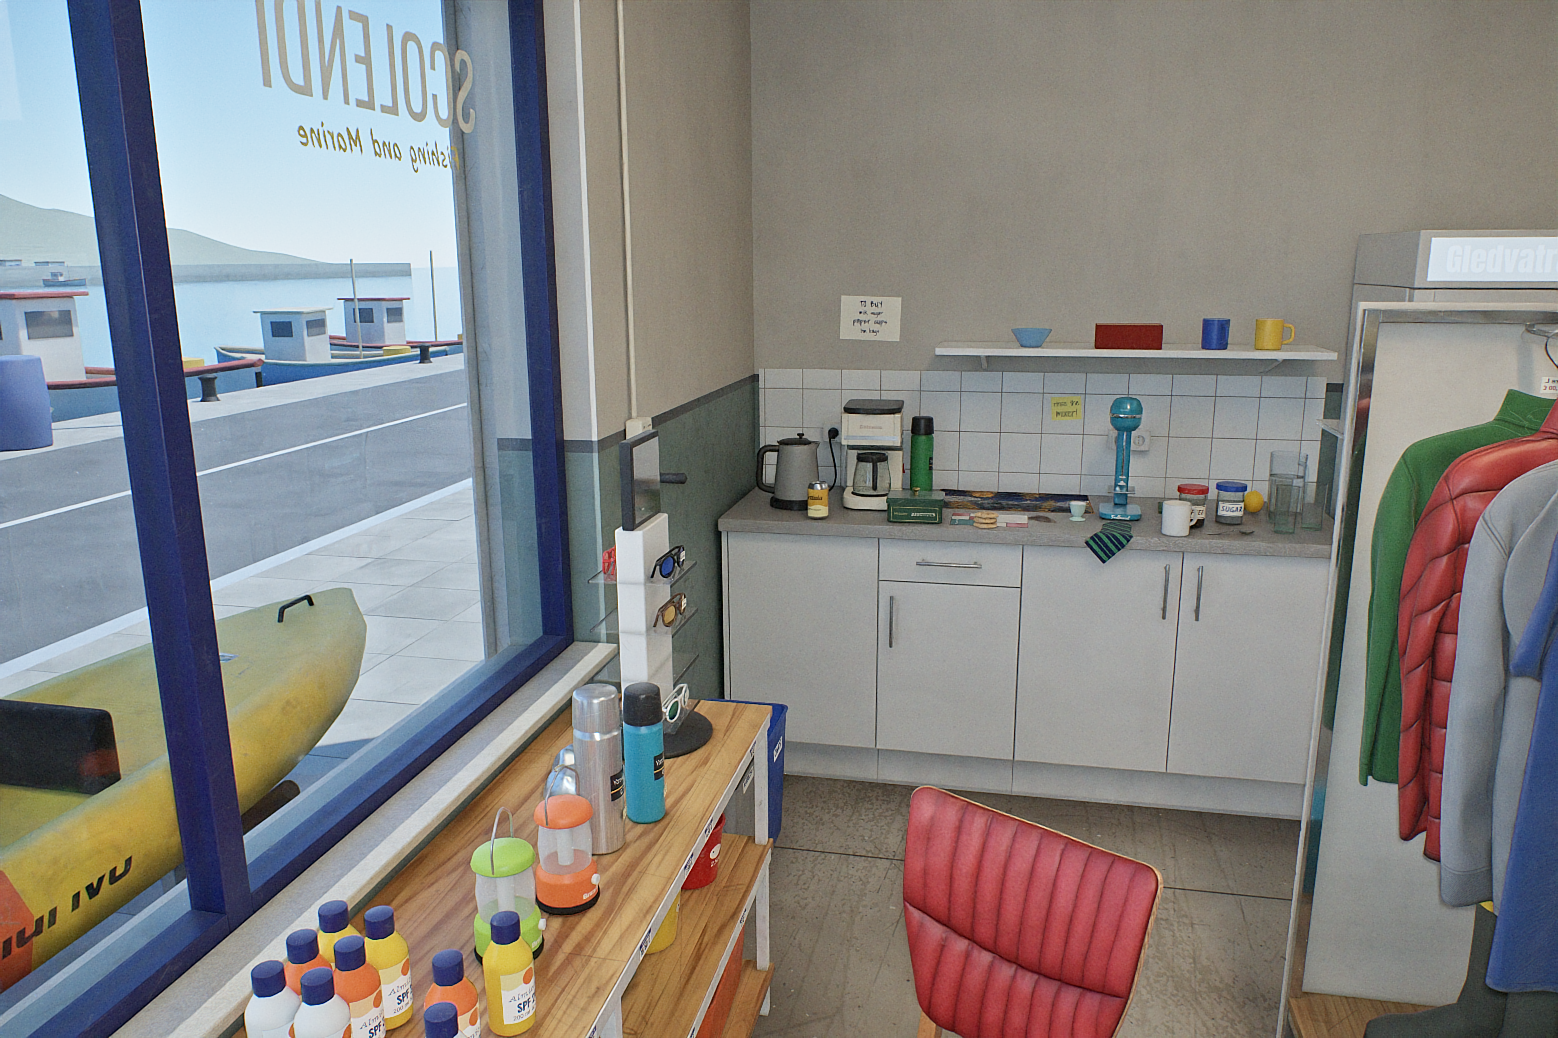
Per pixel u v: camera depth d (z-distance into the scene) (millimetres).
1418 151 3408
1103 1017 1562
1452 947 2208
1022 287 3751
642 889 1718
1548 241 2844
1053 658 3437
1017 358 3806
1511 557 1497
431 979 1503
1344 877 2224
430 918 1644
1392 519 1896
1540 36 3271
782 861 3238
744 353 3864
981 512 3405
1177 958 2768
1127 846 3303
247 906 1537
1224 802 3487
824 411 3984
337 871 1657
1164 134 3553
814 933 2888
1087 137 3604
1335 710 2128
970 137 3681
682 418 3182
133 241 1300
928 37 3640
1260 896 3034
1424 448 1870
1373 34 3364
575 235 2447
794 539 3532
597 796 1792
